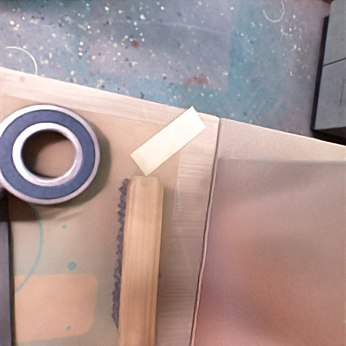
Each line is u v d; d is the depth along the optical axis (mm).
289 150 284
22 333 193
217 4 1211
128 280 183
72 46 985
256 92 1318
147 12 1088
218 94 1235
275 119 1373
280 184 171
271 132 273
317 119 1358
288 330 152
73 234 203
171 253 236
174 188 234
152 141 223
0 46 899
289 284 155
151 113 223
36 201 177
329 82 1319
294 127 1426
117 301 203
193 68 1180
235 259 204
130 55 1069
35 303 195
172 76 1143
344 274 126
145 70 1096
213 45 1213
